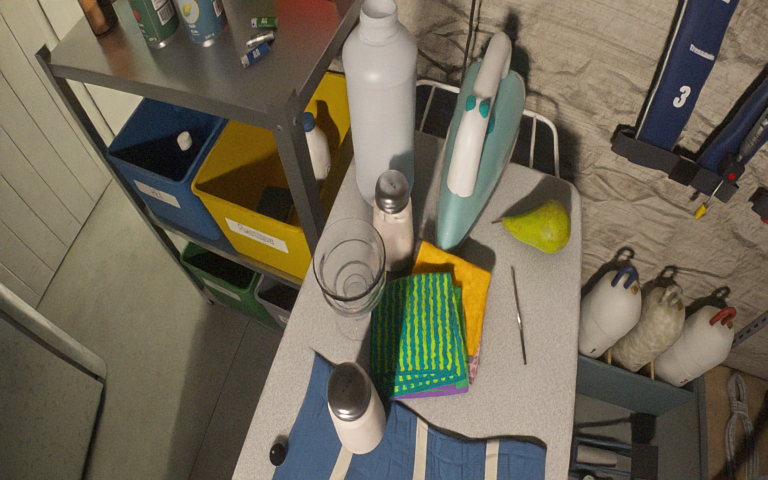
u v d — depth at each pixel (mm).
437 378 391
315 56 533
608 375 1089
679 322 870
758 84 539
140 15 510
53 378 935
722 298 961
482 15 690
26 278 1258
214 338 1327
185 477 1101
